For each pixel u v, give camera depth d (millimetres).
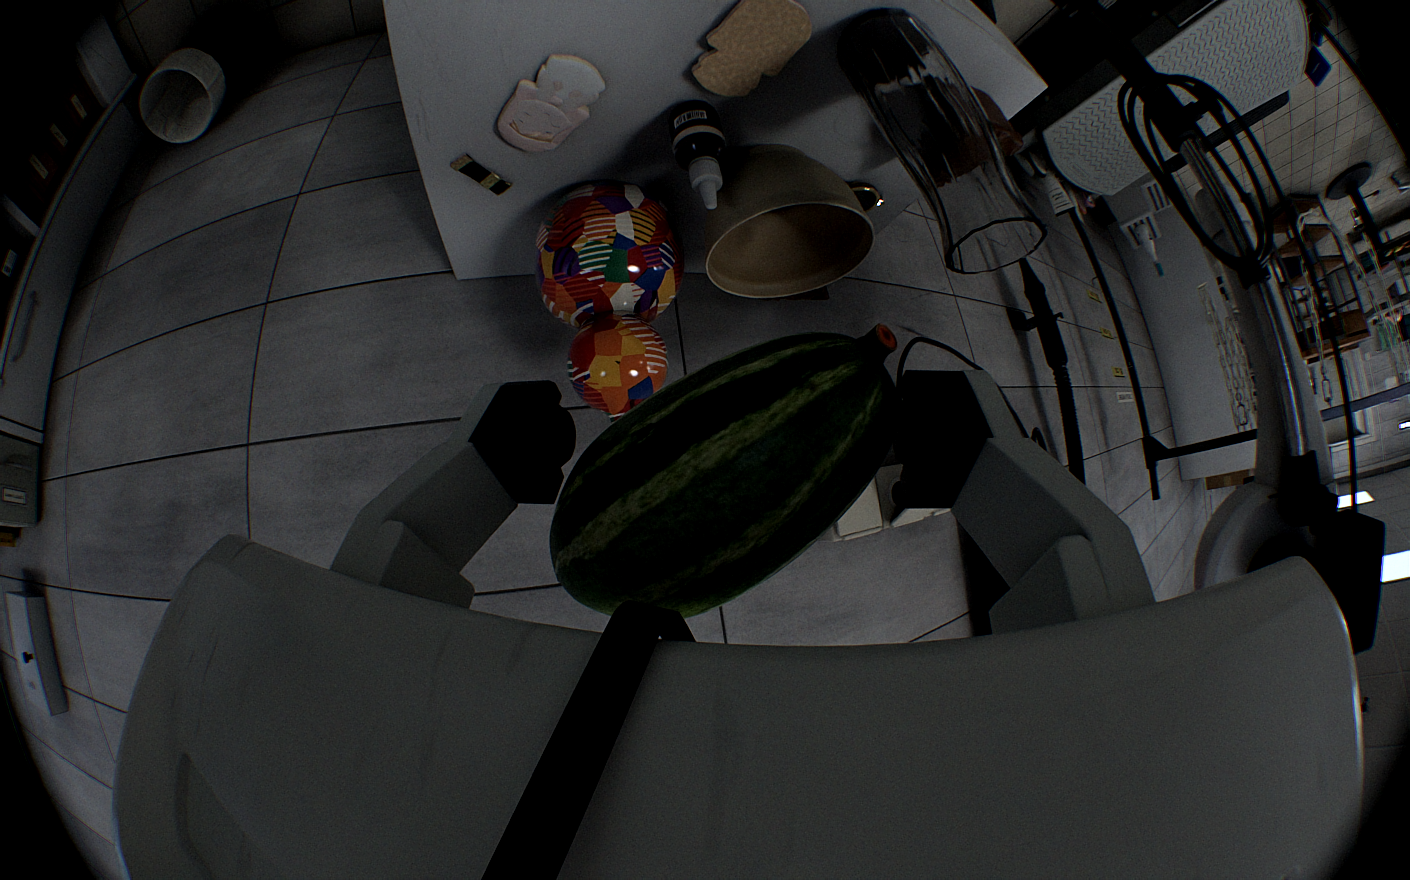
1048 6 498
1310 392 146
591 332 344
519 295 491
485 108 241
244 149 342
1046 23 556
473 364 458
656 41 219
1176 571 1175
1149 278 1370
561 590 448
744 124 316
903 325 697
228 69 237
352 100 432
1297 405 147
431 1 134
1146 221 1070
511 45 193
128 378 233
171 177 261
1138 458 1067
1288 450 163
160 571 236
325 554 357
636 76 249
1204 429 1193
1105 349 1085
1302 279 797
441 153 269
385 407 413
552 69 218
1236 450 1019
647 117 294
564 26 190
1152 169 221
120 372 223
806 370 60
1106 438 960
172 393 281
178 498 271
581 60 221
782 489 58
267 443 346
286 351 370
